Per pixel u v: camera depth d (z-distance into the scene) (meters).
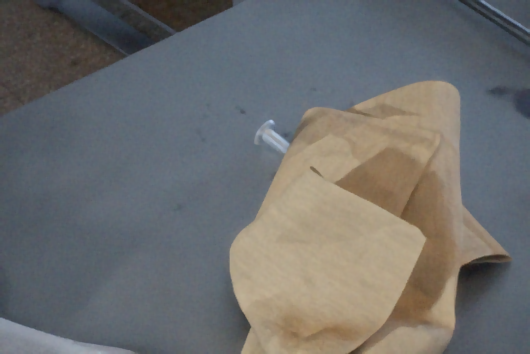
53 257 0.435
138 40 1.972
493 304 0.416
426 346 0.379
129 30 1.993
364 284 0.377
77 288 0.424
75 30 2.044
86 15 2.027
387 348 0.375
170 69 0.520
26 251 0.438
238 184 0.464
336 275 0.381
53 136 0.487
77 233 0.444
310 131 0.451
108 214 0.452
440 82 0.450
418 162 0.423
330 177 0.429
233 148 0.480
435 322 0.398
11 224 0.448
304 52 0.528
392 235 0.369
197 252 0.436
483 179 0.465
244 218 0.450
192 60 0.525
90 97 0.506
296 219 0.382
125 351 0.395
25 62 1.976
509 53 0.526
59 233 0.444
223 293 0.421
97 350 0.398
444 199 0.416
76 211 0.453
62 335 0.407
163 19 1.795
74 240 0.442
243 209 0.453
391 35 0.537
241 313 0.414
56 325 0.411
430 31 0.539
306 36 0.537
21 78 1.944
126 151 0.479
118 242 0.441
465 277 0.426
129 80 0.514
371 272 0.376
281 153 0.473
